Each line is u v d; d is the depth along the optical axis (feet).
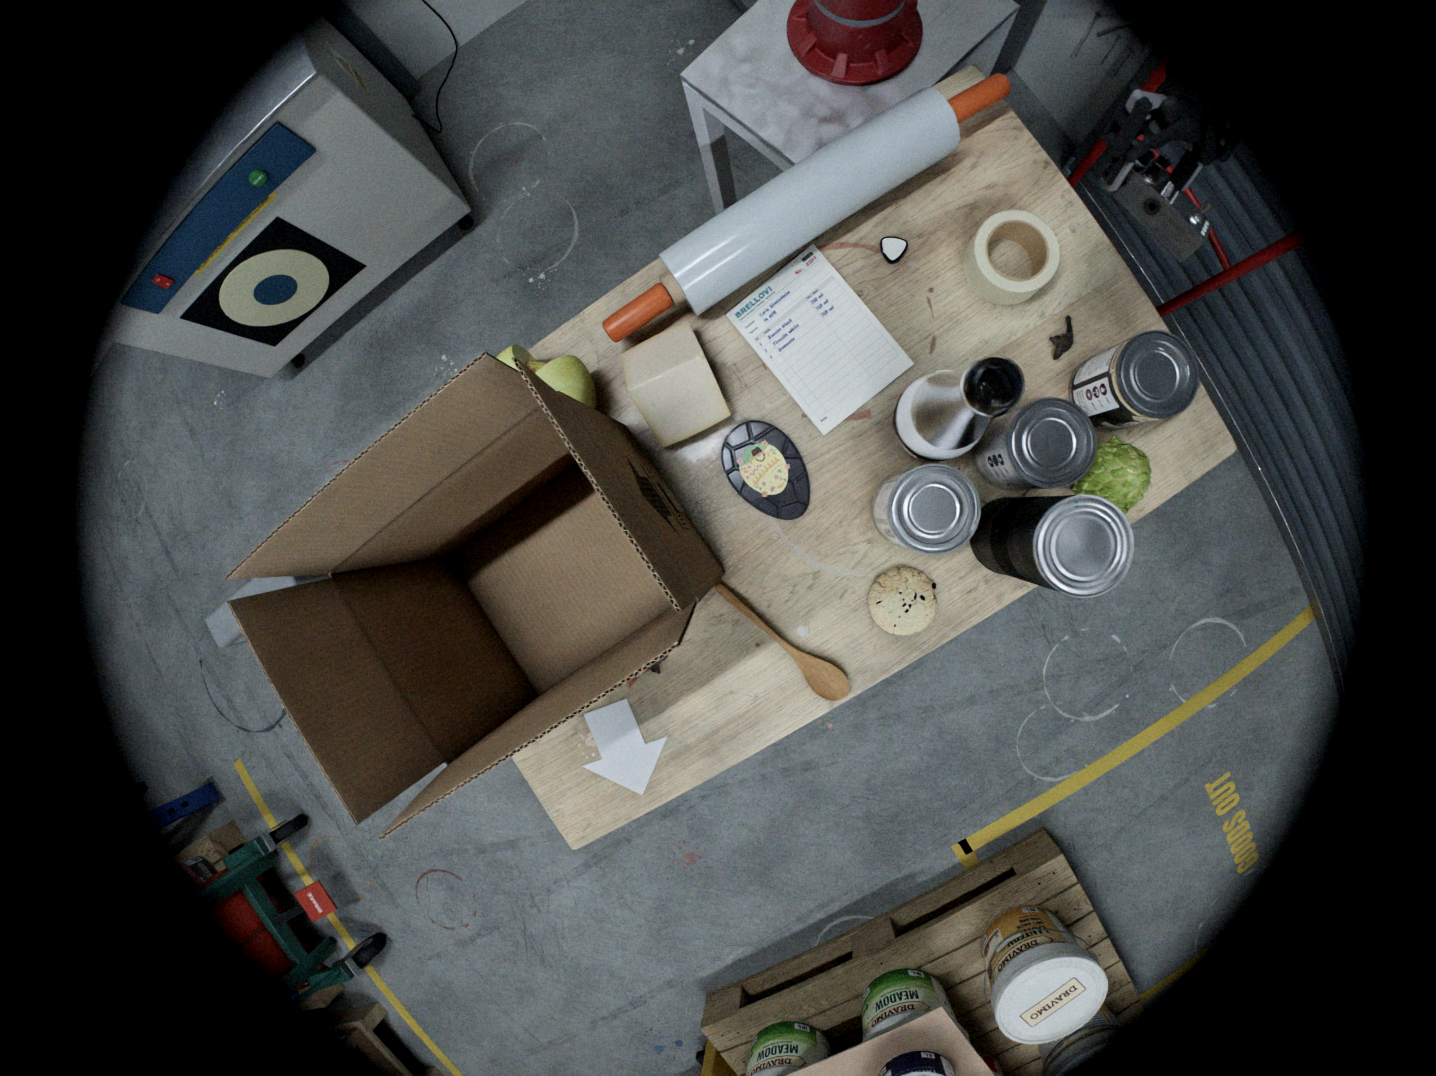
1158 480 2.286
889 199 2.389
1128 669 5.006
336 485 1.461
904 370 2.388
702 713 2.535
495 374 1.476
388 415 5.790
